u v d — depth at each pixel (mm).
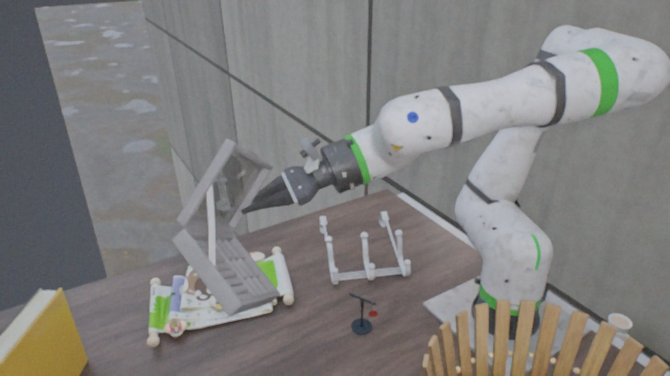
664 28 1689
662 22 1689
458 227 2954
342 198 4231
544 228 2380
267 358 1022
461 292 1187
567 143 2143
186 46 7606
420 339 1068
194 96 8019
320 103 4119
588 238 2177
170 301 1157
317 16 3774
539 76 802
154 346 1031
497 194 1098
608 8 1836
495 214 1048
